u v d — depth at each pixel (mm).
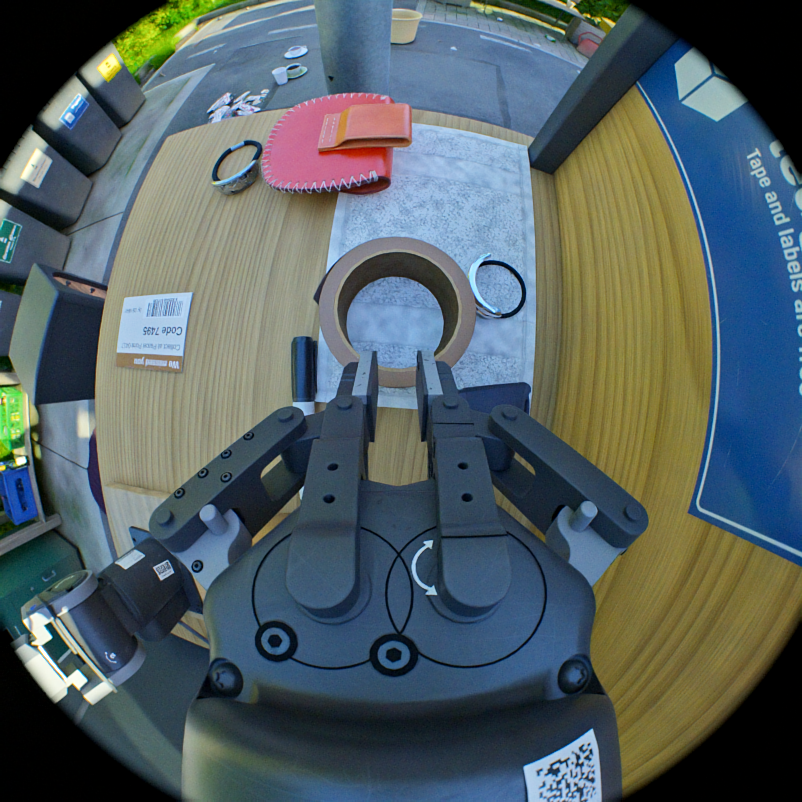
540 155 201
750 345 59
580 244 197
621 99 93
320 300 173
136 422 219
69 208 778
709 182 59
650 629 81
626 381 150
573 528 61
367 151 181
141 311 210
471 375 230
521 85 1045
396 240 173
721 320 76
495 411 90
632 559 116
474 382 230
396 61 996
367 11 178
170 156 198
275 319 223
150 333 213
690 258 90
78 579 95
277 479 91
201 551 55
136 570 156
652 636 77
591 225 178
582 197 183
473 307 178
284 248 219
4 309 492
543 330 235
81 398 686
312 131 179
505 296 227
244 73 930
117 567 143
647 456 125
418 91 1029
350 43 258
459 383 230
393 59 992
